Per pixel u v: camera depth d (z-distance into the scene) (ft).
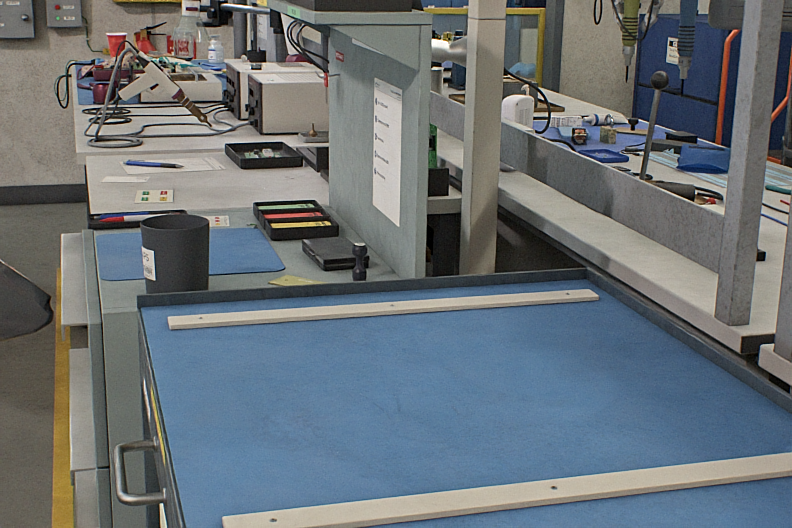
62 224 18.676
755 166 4.824
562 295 4.544
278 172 8.098
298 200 6.616
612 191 6.023
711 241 5.105
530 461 3.125
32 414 11.267
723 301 5.036
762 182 4.854
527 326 4.228
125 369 4.890
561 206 7.228
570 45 22.001
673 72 19.784
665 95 20.079
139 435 4.985
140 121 10.201
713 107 18.602
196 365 3.774
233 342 3.996
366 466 3.074
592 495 2.911
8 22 18.757
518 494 2.893
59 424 11.045
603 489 2.929
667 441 3.270
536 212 7.059
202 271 4.973
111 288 5.133
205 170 8.102
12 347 13.079
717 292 5.080
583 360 3.894
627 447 3.225
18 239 17.703
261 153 8.675
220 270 5.423
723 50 18.224
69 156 20.012
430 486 2.969
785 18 8.513
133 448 3.519
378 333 4.119
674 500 2.922
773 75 4.733
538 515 2.830
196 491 2.916
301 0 5.086
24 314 6.504
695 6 7.906
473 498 2.867
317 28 6.519
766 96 4.750
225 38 20.206
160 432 3.299
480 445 3.218
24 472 10.051
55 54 19.507
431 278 4.651
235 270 5.428
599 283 4.725
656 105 6.428
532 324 4.252
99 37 19.628
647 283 5.705
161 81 8.968
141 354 4.209
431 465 3.088
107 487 5.075
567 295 4.546
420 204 5.057
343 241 5.777
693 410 3.492
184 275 4.913
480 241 7.172
